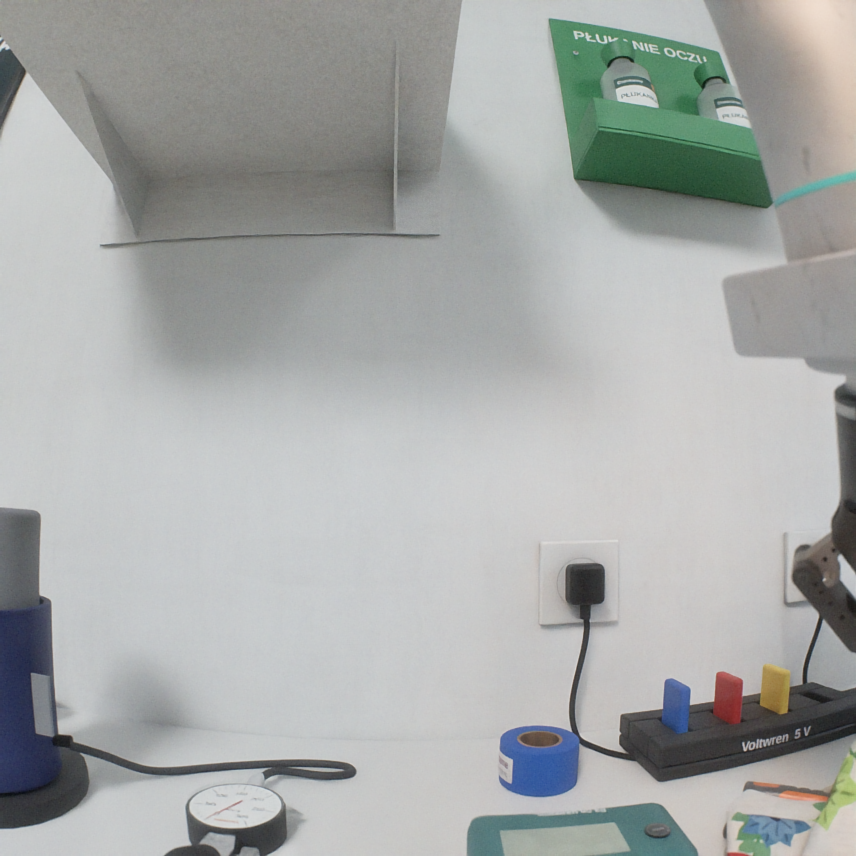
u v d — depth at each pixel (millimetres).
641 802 342
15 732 277
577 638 517
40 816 263
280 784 385
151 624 503
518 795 373
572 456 545
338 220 570
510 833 266
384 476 536
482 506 535
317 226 568
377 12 360
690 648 518
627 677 512
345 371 550
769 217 605
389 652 509
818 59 130
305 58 408
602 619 512
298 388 546
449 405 549
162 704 491
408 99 466
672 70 629
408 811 351
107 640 498
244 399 542
